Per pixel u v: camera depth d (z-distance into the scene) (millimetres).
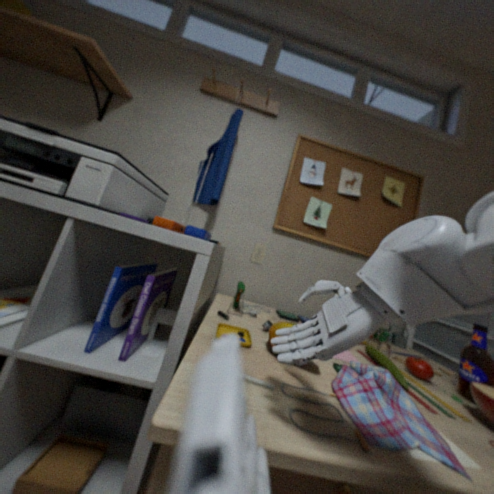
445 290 163
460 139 1037
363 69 1114
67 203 396
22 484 371
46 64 802
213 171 855
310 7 1038
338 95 988
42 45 706
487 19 929
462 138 1039
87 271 476
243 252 853
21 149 405
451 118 1093
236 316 563
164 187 848
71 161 412
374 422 271
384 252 194
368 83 1107
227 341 84
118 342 468
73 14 892
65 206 394
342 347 192
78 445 455
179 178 859
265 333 497
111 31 903
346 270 894
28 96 829
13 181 395
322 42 1077
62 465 412
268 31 1076
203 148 887
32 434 453
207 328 428
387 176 955
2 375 354
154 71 903
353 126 984
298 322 691
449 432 306
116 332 486
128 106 871
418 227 180
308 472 196
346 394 308
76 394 513
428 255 156
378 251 206
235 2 1013
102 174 417
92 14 897
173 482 199
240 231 862
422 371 478
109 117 856
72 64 758
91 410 512
